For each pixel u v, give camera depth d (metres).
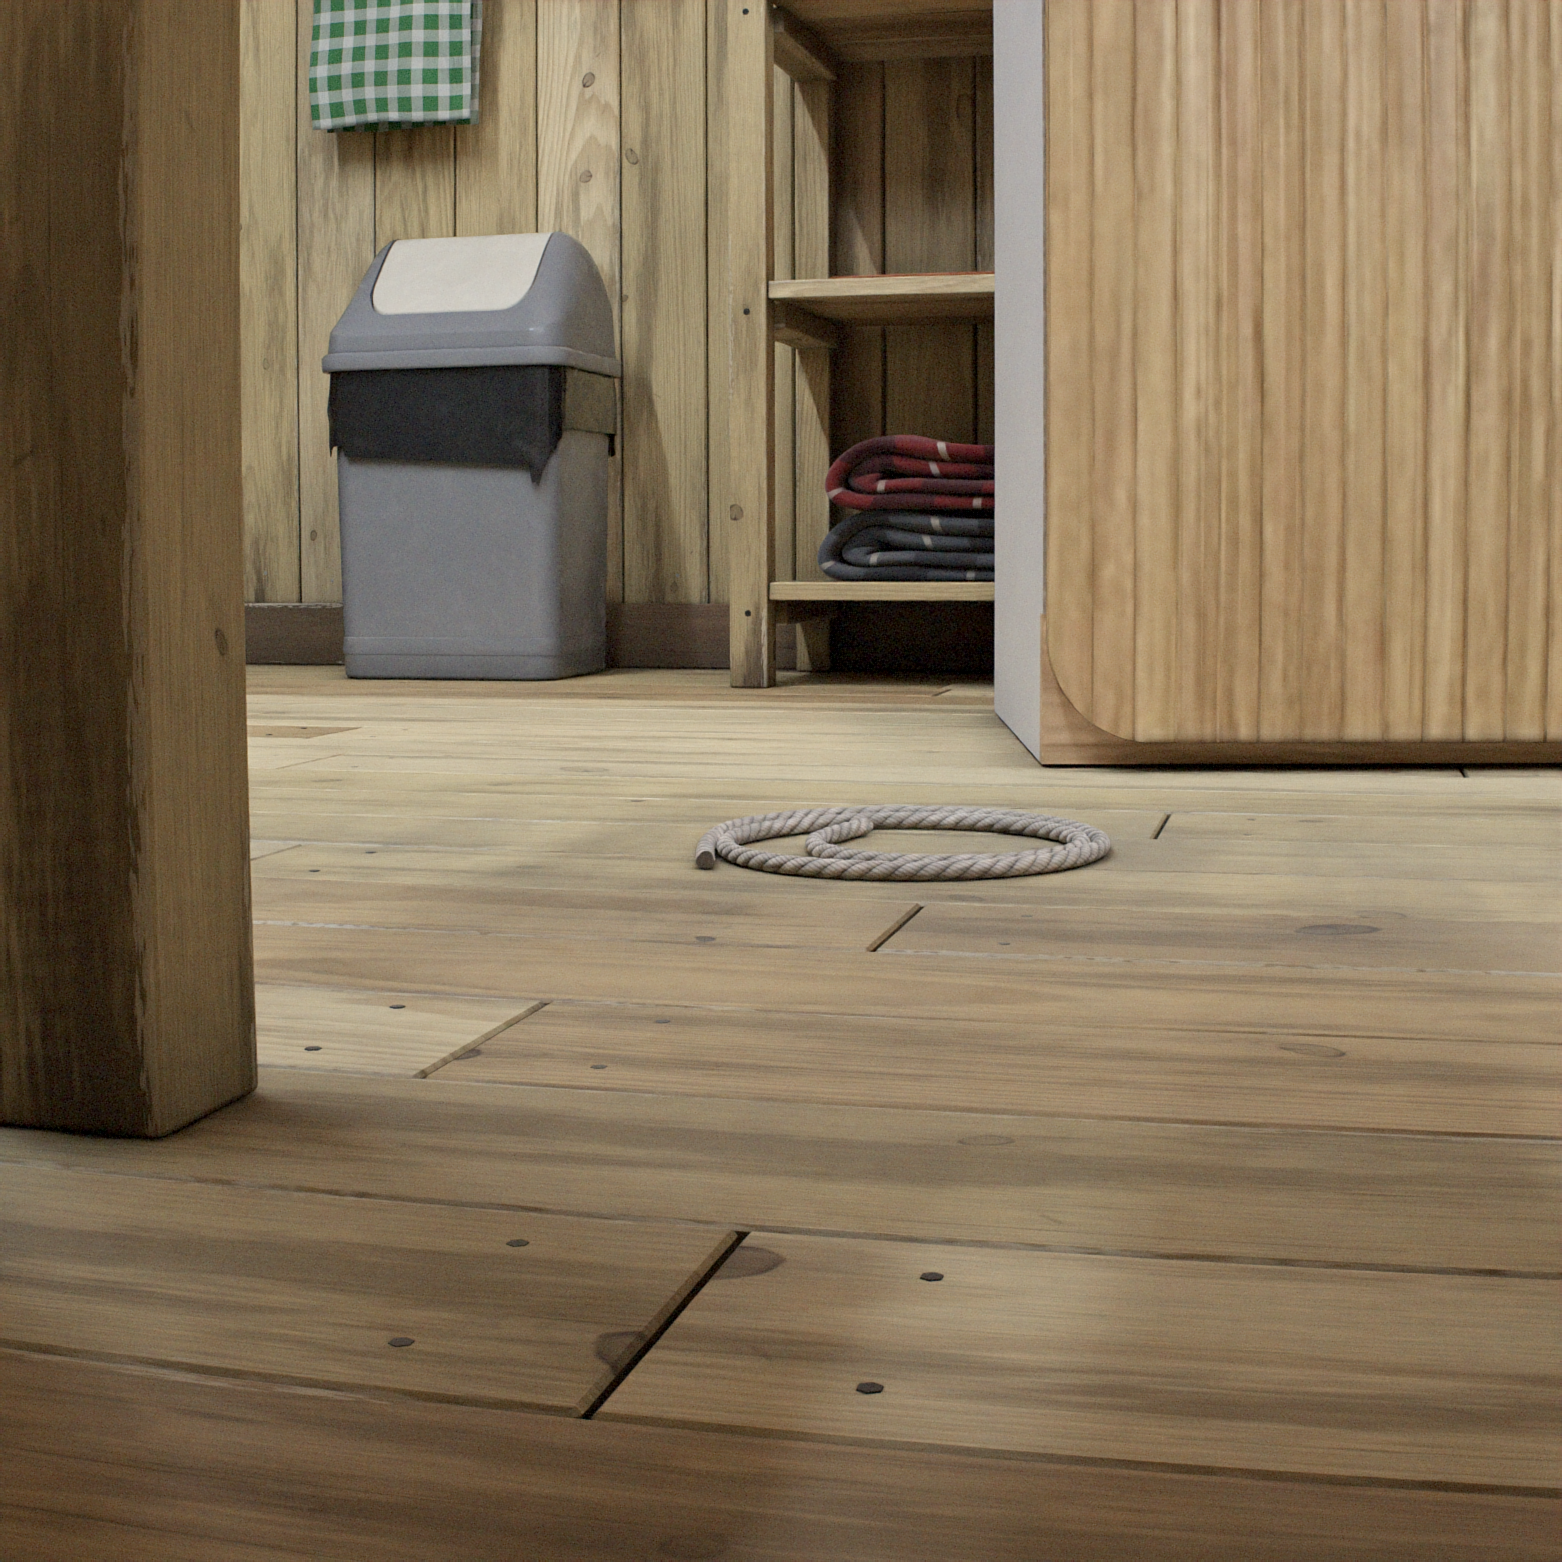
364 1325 0.456
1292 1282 0.481
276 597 3.002
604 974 0.838
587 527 2.696
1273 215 1.510
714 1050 0.711
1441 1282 0.479
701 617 2.848
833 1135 0.608
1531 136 1.501
